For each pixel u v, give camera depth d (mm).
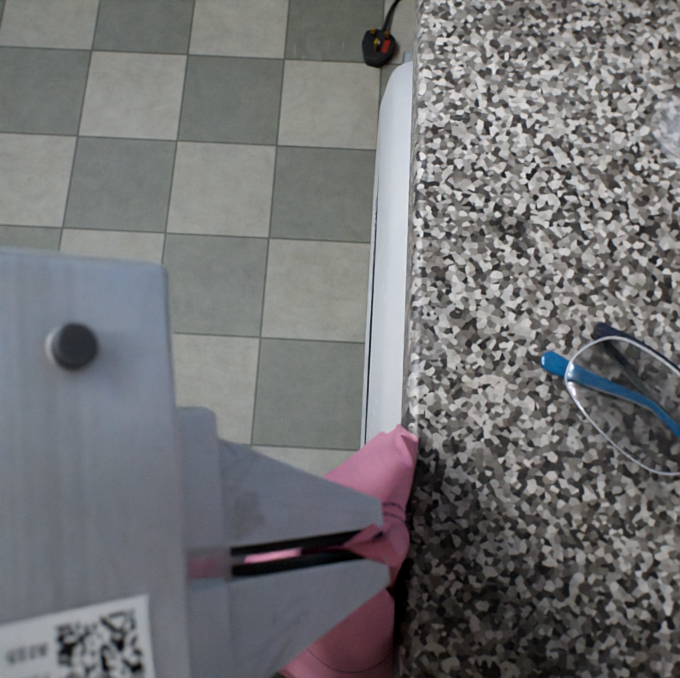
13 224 1277
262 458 153
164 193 1292
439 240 296
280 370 1209
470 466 272
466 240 296
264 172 1302
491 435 275
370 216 1280
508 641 257
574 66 316
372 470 179
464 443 275
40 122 1329
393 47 1342
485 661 255
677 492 270
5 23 1383
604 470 272
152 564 113
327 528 159
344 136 1320
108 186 1296
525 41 320
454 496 270
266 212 1282
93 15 1387
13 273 111
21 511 105
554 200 300
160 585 113
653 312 288
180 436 141
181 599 115
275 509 152
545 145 307
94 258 120
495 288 290
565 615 259
